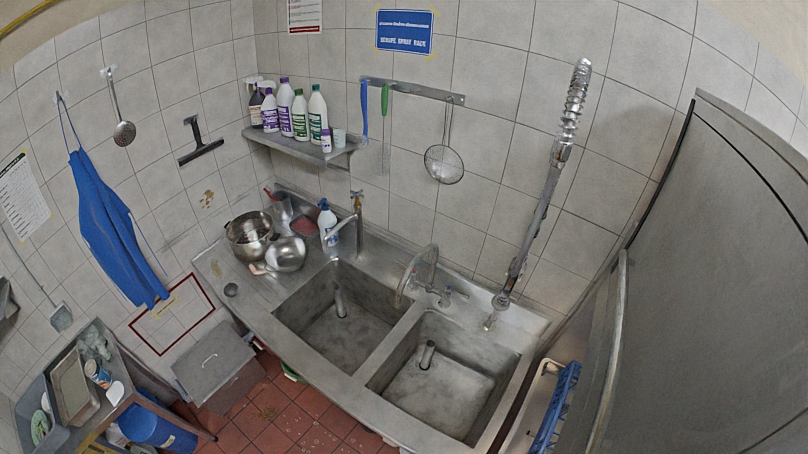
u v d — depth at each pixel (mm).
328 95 1059
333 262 1348
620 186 641
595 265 801
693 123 357
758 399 64
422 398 1121
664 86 439
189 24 798
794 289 65
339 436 1411
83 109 565
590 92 572
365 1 752
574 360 861
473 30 652
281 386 1617
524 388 1020
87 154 650
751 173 163
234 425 1351
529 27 568
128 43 613
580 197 732
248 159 1409
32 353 436
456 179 952
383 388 1137
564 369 899
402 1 697
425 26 712
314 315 1379
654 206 513
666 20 345
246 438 1303
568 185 738
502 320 1117
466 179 930
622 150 593
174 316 1278
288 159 1441
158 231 1078
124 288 941
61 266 627
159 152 957
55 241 586
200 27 848
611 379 334
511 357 1031
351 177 1238
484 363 1154
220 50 991
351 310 1456
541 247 894
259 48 1122
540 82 636
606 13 434
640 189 606
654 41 397
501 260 1019
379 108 967
